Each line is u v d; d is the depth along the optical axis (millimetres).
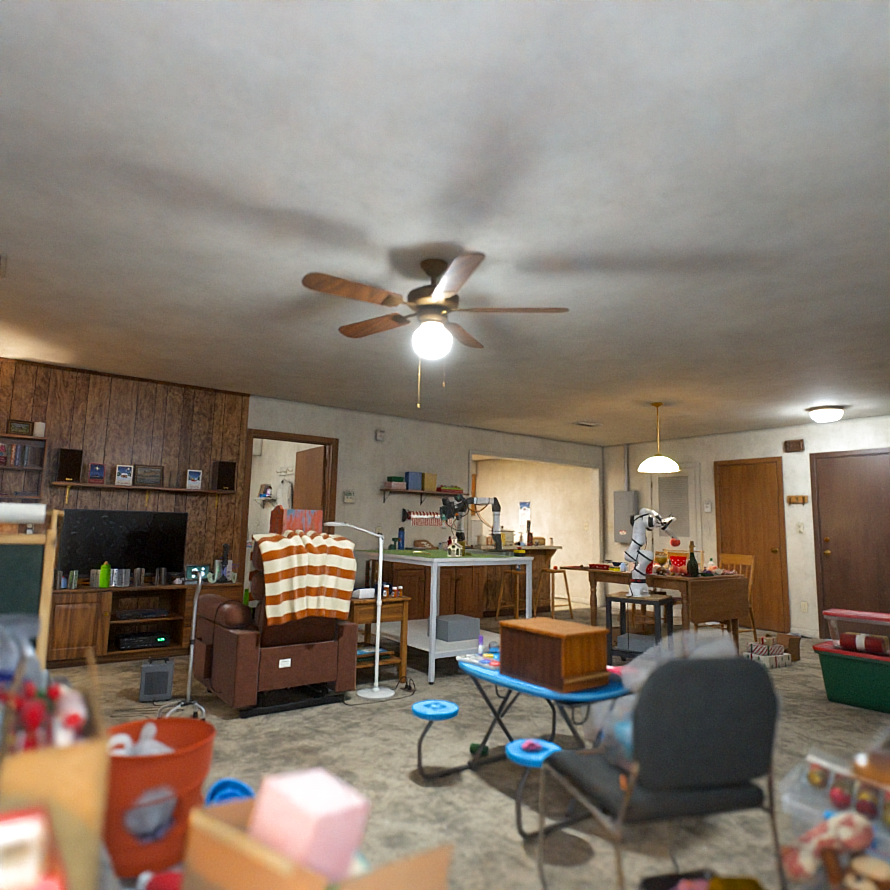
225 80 1790
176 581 5307
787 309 3515
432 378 5362
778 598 7218
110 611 4882
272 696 4067
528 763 2234
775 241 2699
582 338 4138
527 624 2666
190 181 2329
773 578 7285
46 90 1849
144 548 5266
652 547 8640
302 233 2727
